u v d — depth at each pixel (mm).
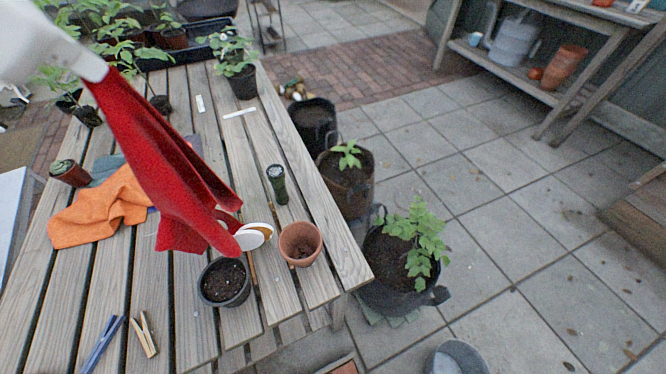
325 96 2249
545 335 1062
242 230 435
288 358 1015
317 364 1002
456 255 1291
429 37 3082
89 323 402
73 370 372
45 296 429
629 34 1331
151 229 511
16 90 523
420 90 2304
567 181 1603
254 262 465
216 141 683
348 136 1896
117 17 3180
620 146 1809
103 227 509
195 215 313
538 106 2134
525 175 1636
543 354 1020
